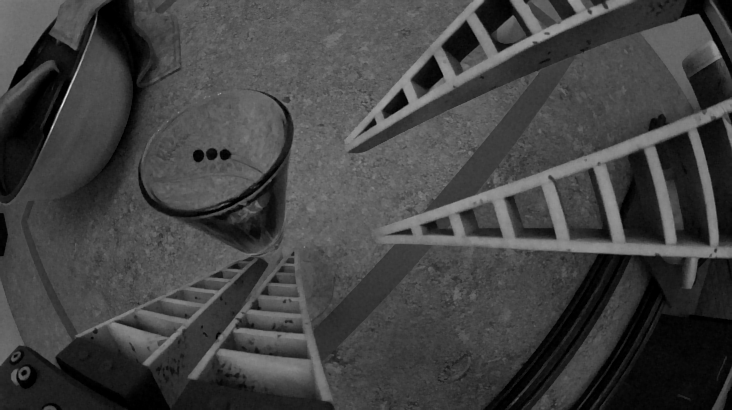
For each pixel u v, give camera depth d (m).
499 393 0.254
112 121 0.225
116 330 0.066
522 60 0.053
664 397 0.610
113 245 0.271
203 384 0.053
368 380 0.259
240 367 0.066
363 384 0.258
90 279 0.266
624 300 0.265
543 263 0.271
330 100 0.287
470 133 0.284
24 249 0.268
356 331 0.264
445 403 0.256
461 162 0.281
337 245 0.273
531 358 0.255
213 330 0.091
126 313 0.075
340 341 0.263
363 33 0.297
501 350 0.262
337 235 0.274
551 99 0.290
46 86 0.167
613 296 0.266
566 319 0.252
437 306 0.267
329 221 0.275
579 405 0.242
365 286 0.269
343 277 0.270
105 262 0.269
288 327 0.089
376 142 0.086
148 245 0.271
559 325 0.254
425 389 0.258
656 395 0.669
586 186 0.279
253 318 0.088
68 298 0.262
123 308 0.263
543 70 0.294
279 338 0.077
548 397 0.254
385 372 0.260
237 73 0.292
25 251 0.267
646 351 0.920
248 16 0.301
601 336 0.261
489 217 0.276
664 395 0.619
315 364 0.065
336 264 0.271
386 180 0.279
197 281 0.108
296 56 0.293
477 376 0.259
